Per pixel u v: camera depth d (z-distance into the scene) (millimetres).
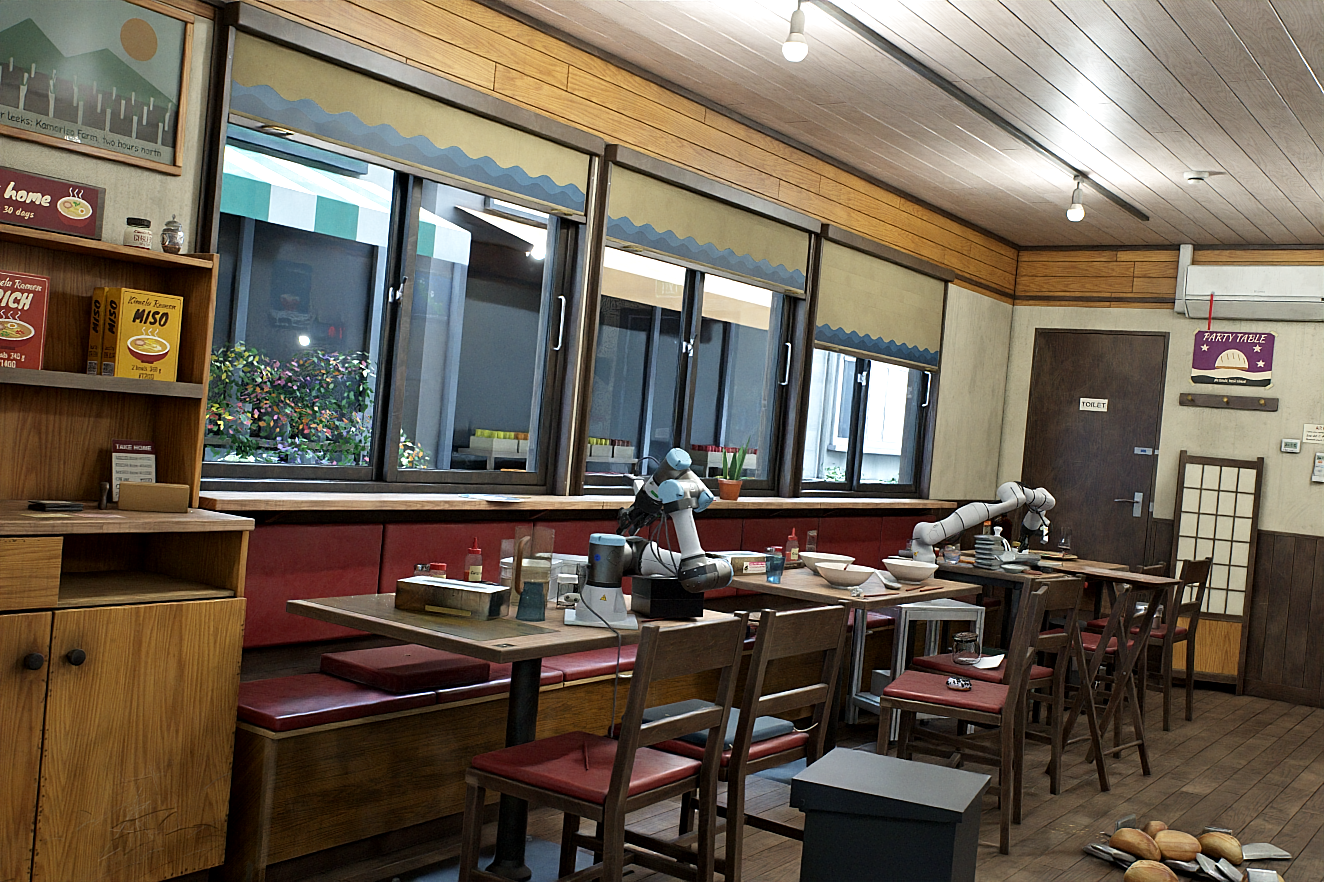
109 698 2769
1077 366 7819
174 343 3087
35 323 2807
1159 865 3716
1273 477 7173
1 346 2749
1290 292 6965
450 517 4140
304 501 3470
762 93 4975
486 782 2814
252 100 3411
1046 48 4119
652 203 4882
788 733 3331
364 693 3417
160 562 3212
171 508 3001
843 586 4426
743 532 5548
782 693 3133
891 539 6754
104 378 2931
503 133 4195
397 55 3835
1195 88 4405
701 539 5279
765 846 3810
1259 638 7179
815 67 4562
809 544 6031
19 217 2919
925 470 7165
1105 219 6915
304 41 3479
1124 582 4853
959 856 2328
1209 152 5267
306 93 3551
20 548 2583
